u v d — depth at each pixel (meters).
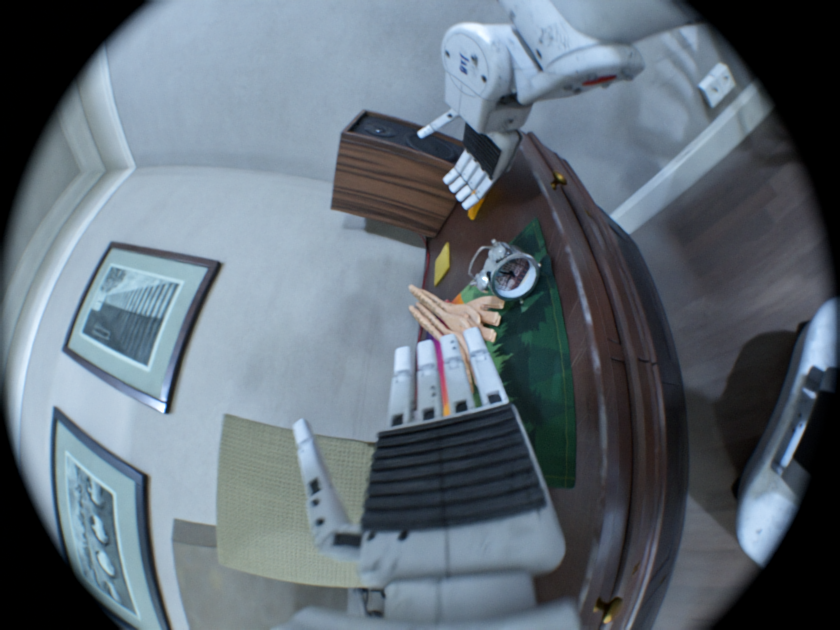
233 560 0.119
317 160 0.706
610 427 0.137
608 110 0.389
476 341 0.181
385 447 0.113
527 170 0.289
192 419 0.389
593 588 0.079
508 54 0.100
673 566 0.204
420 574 0.054
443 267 0.552
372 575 0.056
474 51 0.106
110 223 0.386
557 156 0.505
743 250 0.269
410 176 0.502
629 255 0.592
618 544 0.132
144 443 0.301
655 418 0.220
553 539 0.052
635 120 0.372
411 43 0.345
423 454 0.102
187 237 0.526
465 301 0.414
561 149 0.573
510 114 0.174
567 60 0.068
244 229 0.610
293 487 0.177
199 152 0.564
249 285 0.561
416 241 0.817
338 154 0.448
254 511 0.153
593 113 0.420
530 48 0.086
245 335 0.514
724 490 0.200
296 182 0.748
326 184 0.790
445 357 0.179
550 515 0.061
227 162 0.646
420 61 0.395
